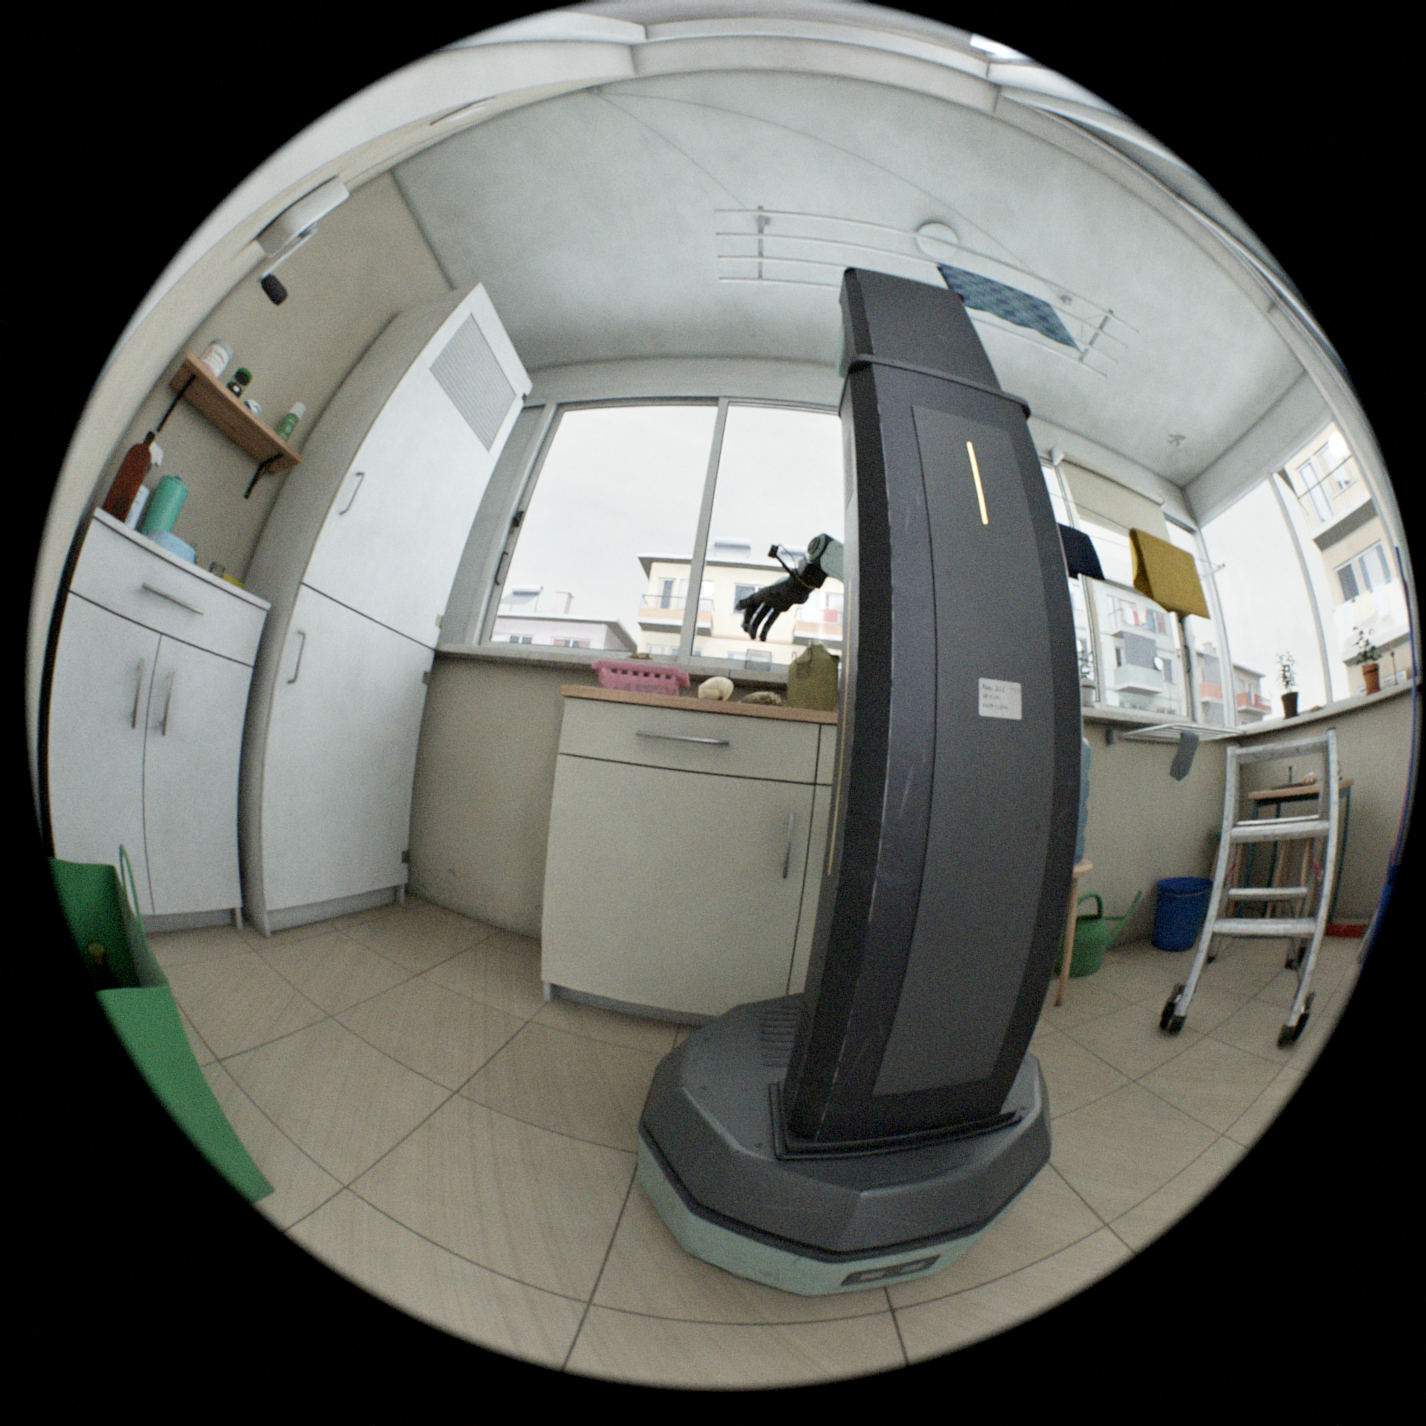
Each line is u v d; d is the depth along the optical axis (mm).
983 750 331
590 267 1269
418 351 894
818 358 1759
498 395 1385
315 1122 189
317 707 835
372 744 1065
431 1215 150
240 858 601
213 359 291
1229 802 598
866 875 324
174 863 340
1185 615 1135
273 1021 331
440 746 1399
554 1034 736
